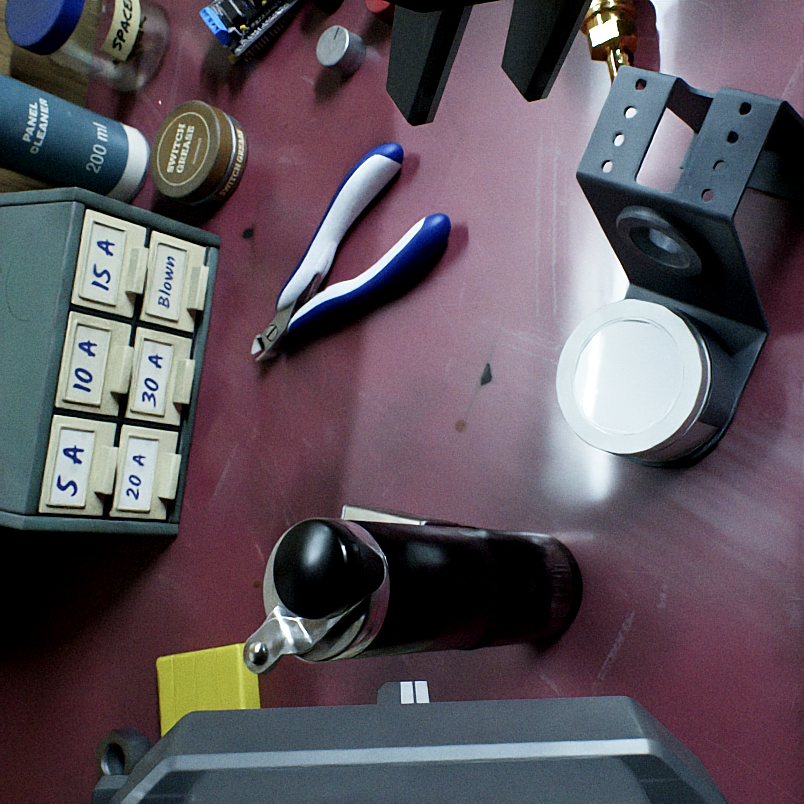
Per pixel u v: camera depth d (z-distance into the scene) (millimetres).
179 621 635
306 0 644
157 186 663
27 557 729
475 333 540
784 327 450
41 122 644
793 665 429
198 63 695
